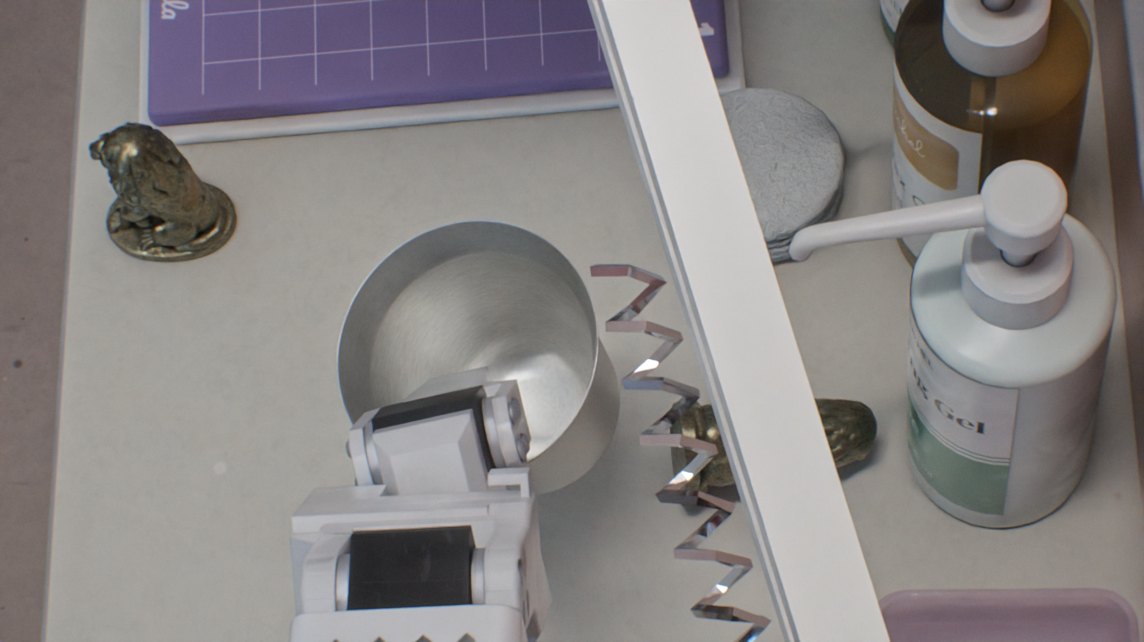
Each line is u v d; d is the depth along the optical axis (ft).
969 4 2.683
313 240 3.193
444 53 3.220
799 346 3.092
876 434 2.983
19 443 6.218
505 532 2.261
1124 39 2.934
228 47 3.247
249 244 3.198
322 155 3.234
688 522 3.023
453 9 3.242
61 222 6.424
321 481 3.078
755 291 1.344
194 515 3.075
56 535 3.079
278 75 3.227
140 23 3.323
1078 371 2.639
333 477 3.078
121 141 3.022
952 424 2.761
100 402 3.137
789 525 1.327
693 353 3.099
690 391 1.390
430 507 2.310
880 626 1.319
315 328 3.150
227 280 3.182
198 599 3.036
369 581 2.192
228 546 3.057
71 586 3.055
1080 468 2.944
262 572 3.042
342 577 2.206
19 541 6.127
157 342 3.160
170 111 3.222
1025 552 2.979
